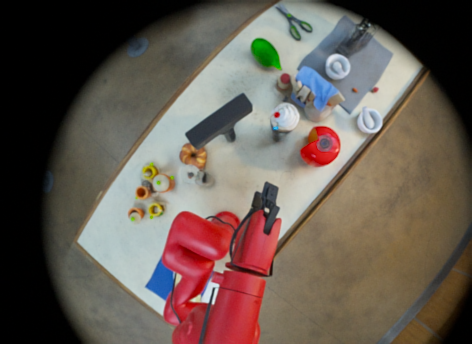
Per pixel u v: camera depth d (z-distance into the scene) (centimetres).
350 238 161.5
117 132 145.1
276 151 78.7
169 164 77.6
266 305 165.2
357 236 161.6
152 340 165.5
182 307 60.0
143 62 139.5
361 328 171.6
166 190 71.9
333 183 80.9
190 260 54.6
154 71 141.0
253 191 80.0
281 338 169.3
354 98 77.2
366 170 155.9
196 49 140.4
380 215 160.4
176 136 76.5
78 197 149.2
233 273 29.6
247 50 73.7
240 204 80.4
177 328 48.3
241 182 79.5
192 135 55.9
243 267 30.2
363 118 77.0
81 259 155.0
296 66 75.1
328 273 164.1
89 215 78.4
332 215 158.8
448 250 167.1
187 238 49.5
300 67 75.0
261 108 76.6
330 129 67.3
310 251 161.4
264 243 30.8
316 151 67.6
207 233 50.2
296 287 164.4
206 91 75.0
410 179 158.1
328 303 167.2
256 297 29.0
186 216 50.7
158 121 75.6
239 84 75.2
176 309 58.9
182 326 43.7
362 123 73.5
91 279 157.3
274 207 31.6
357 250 162.9
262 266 29.9
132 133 145.8
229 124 57.4
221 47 73.1
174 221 49.7
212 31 139.0
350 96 77.0
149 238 80.5
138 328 163.7
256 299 29.0
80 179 147.7
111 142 145.8
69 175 146.7
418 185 159.0
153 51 138.8
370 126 75.2
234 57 73.8
